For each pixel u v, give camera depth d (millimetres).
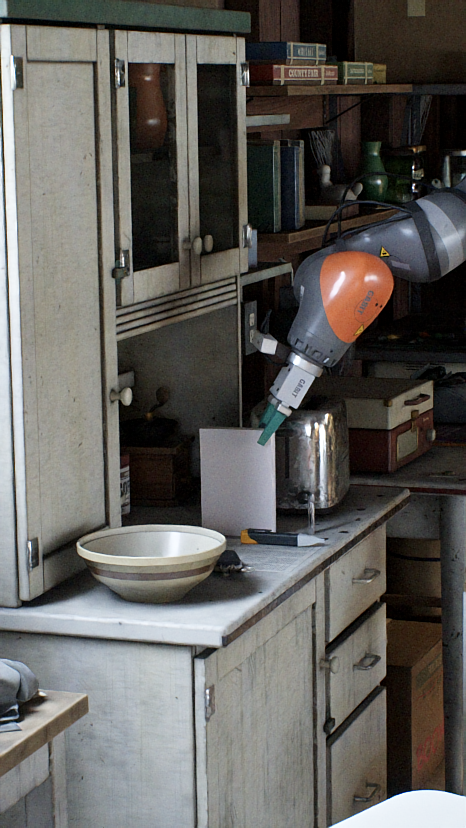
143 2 3336
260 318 5028
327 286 3378
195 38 3585
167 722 2967
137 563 2967
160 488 3755
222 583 3157
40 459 3049
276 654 3281
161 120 3790
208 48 3650
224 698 3046
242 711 3129
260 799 3231
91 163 3188
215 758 2996
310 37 5497
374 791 3767
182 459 3818
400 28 5386
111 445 3292
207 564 3023
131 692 2979
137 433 3759
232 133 3823
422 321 6160
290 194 4500
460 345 5556
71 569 3158
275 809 3309
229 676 3063
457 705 4476
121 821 3019
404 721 4585
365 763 3807
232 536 3488
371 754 3846
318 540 3387
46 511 3077
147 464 3753
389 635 4824
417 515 4447
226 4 4927
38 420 3037
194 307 3691
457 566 4418
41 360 3039
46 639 3013
